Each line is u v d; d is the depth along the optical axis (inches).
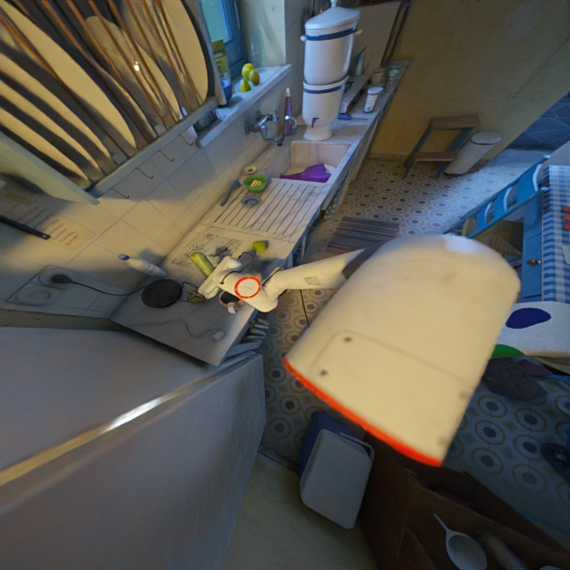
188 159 27.77
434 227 65.93
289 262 37.63
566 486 35.31
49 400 10.13
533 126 83.56
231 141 33.56
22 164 11.44
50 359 14.07
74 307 23.29
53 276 19.76
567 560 22.03
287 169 49.16
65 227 19.11
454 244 4.67
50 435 8.20
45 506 6.09
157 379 16.71
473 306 3.76
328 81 32.25
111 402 11.65
